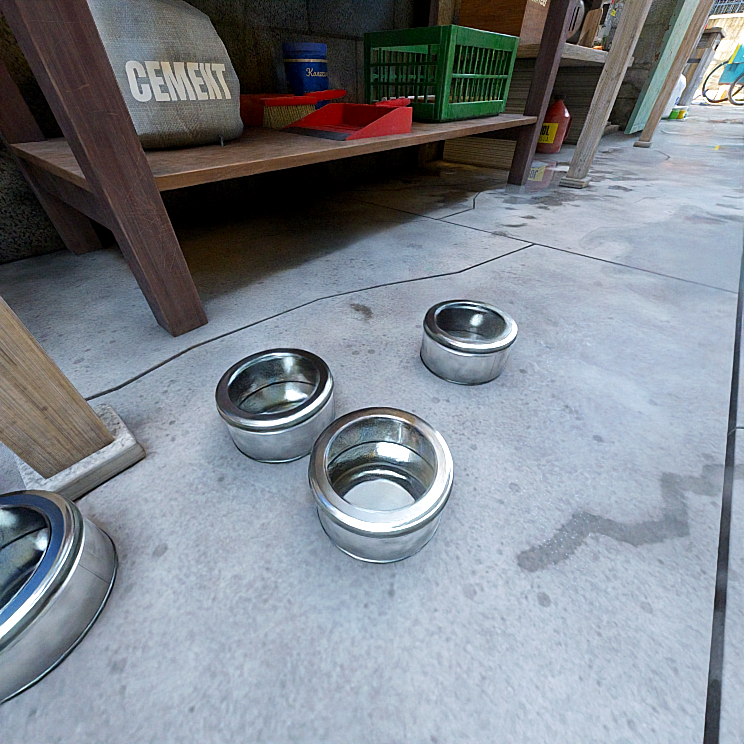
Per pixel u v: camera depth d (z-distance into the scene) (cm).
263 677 22.9
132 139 38.9
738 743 20.7
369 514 24.8
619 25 102.2
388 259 76.8
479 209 107.0
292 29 97.4
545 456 36.5
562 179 129.4
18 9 29.5
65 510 25.0
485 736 20.9
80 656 23.7
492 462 35.9
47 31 31.2
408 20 125.6
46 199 70.1
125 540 29.7
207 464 35.7
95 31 33.3
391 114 73.0
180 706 21.9
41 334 53.8
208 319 57.3
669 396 43.6
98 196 41.6
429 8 122.4
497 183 135.0
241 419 31.9
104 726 21.2
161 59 51.7
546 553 29.0
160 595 26.6
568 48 126.4
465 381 44.6
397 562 28.4
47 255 77.9
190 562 28.4
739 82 592.5
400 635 24.7
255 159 51.7
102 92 35.5
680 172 151.9
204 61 56.2
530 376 46.5
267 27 92.5
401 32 90.8
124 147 38.7
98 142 36.9
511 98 139.7
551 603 26.2
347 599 26.4
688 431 39.2
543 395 43.6
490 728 21.2
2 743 20.6
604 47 256.4
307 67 91.8
